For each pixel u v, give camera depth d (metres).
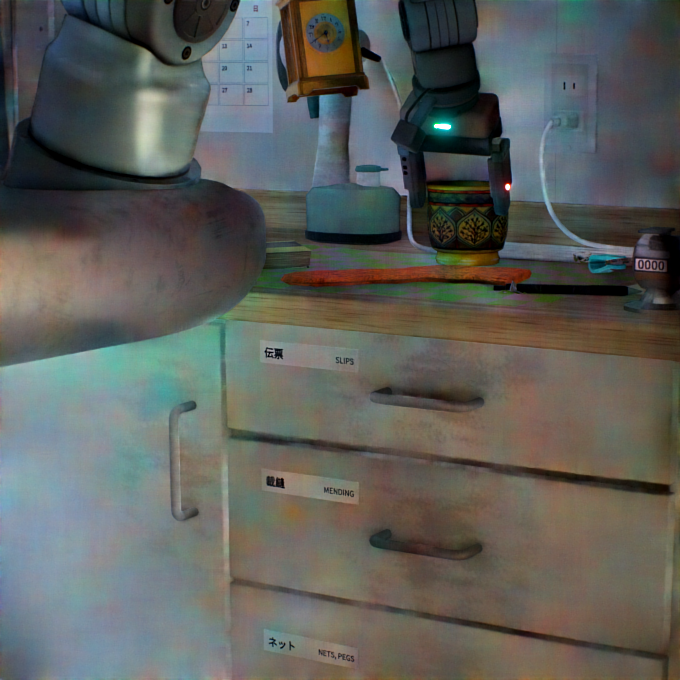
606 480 1.535
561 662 1.563
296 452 1.682
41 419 1.848
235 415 1.713
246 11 2.301
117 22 1.301
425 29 1.696
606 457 1.511
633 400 1.489
